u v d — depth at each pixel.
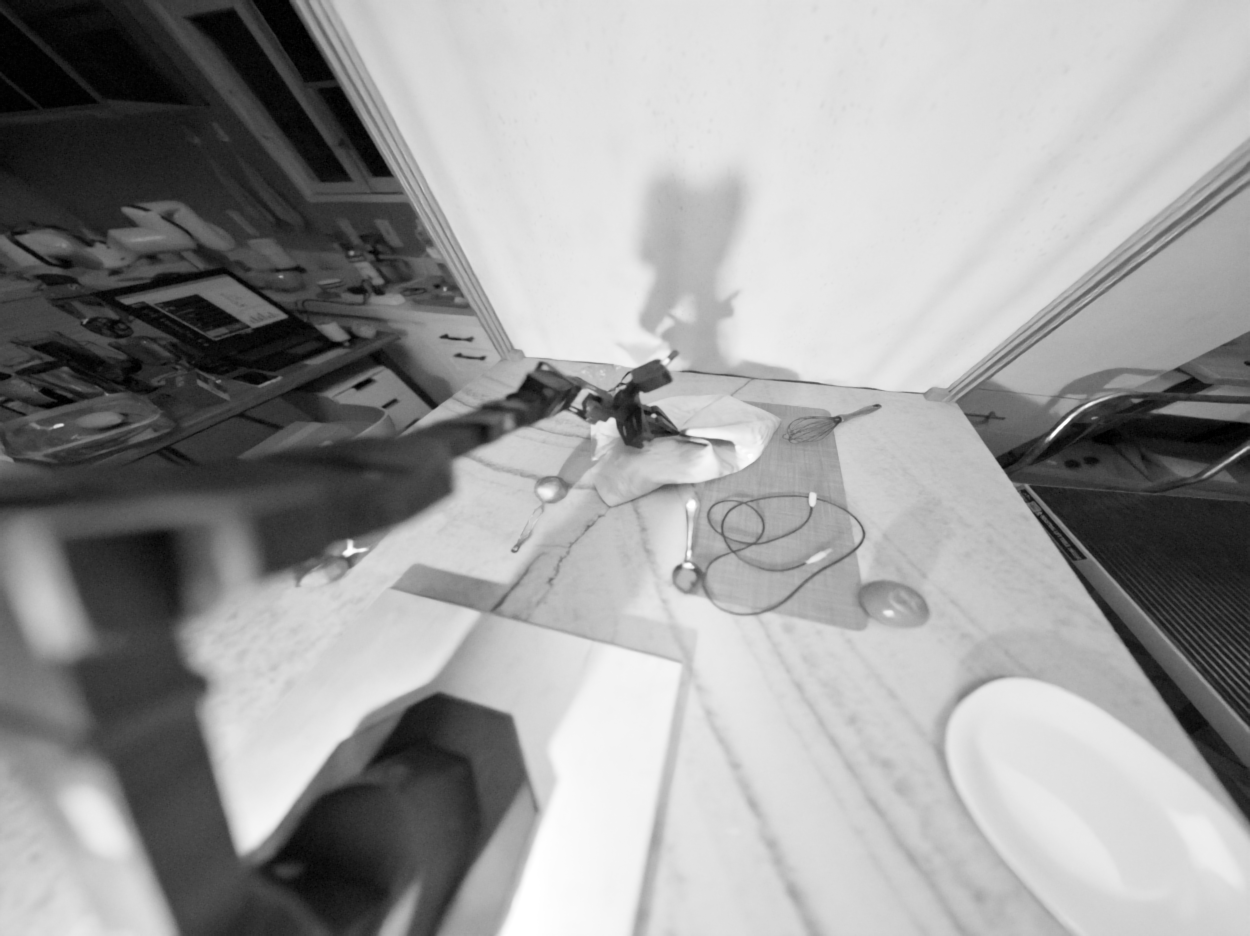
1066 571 0.390
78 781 0.091
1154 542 0.618
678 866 0.235
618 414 0.436
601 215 0.508
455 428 0.219
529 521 0.461
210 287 1.038
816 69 0.337
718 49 0.340
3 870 0.240
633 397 0.409
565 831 0.240
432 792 0.219
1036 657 0.325
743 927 0.216
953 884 0.227
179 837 0.106
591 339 0.745
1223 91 0.298
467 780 0.248
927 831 0.244
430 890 0.187
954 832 0.244
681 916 0.219
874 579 0.388
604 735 0.279
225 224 1.636
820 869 0.232
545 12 0.344
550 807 0.249
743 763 0.274
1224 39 0.278
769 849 0.240
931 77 0.327
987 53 0.308
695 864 0.235
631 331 0.694
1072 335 0.737
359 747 0.271
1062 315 0.472
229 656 0.342
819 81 0.344
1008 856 0.225
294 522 0.101
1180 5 0.268
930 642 0.337
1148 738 0.280
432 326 1.238
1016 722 0.286
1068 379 0.829
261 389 0.937
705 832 0.246
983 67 0.315
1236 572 0.571
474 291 0.662
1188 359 0.721
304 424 1.027
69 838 0.101
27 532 0.071
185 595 0.095
